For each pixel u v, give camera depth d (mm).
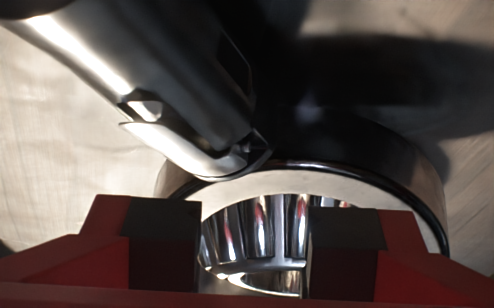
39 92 305
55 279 113
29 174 378
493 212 391
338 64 276
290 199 345
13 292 89
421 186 299
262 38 261
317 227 131
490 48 262
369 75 279
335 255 126
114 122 324
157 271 127
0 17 176
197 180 293
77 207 414
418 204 293
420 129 316
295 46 267
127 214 132
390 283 123
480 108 298
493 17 246
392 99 293
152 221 130
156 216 132
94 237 124
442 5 242
